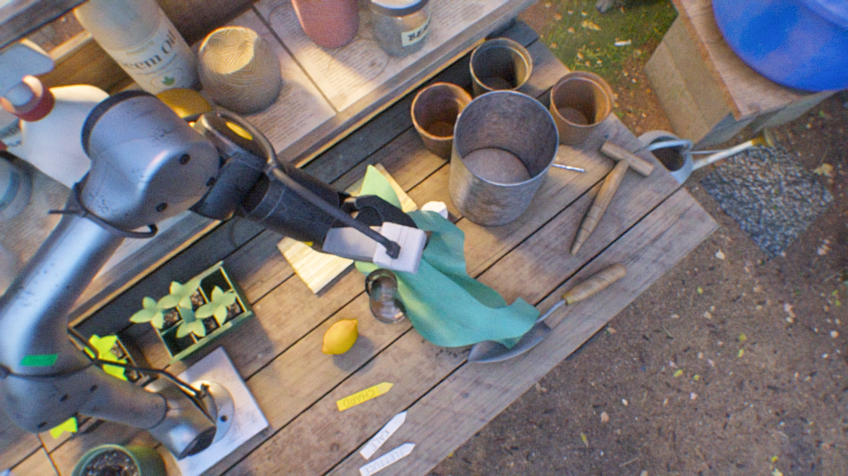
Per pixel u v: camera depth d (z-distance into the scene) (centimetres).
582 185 93.9
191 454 70.9
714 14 154.9
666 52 179.7
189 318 79.6
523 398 166.6
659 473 160.4
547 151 81.3
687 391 166.8
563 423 164.5
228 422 81.1
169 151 31.9
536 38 102.2
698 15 154.8
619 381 167.8
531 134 84.7
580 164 95.0
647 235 91.4
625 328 172.2
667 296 175.0
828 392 166.4
